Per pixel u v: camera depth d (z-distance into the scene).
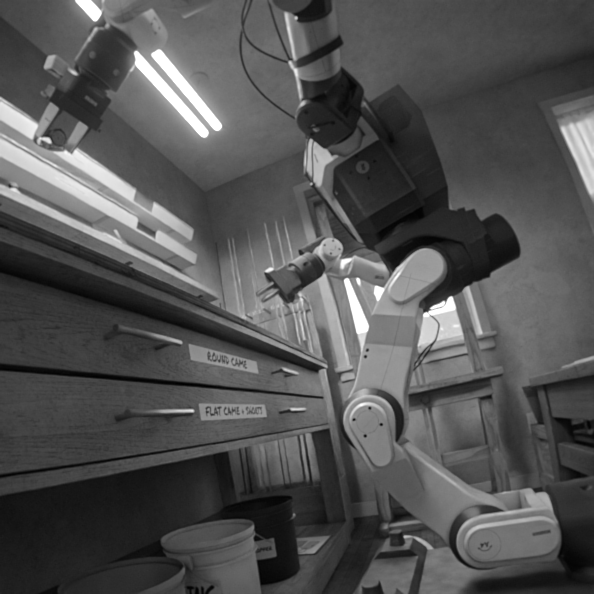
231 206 2.684
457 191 2.058
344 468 2.109
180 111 1.529
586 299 1.770
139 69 1.264
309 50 0.574
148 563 0.797
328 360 2.391
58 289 0.540
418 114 0.741
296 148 2.429
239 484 2.295
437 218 0.765
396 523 1.818
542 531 0.637
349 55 1.696
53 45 1.377
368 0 1.391
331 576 1.434
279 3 0.478
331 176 0.830
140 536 1.452
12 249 0.408
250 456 2.325
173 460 0.678
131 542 1.400
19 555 0.979
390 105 0.770
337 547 1.544
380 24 1.518
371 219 0.808
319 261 1.139
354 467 2.312
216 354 0.915
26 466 0.413
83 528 1.215
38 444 0.435
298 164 2.478
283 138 2.311
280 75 1.792
